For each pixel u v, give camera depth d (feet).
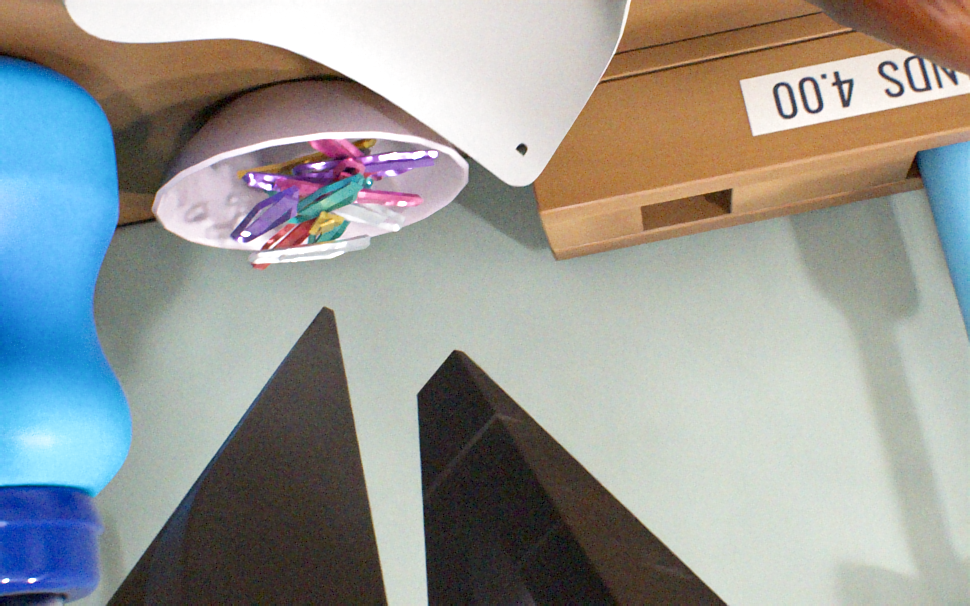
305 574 0.404
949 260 1.380
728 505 1.433
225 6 1.063
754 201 1.438
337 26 1.152
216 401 1.520
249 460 0.446
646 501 1.442
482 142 1.226
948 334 1.465
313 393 0.514
